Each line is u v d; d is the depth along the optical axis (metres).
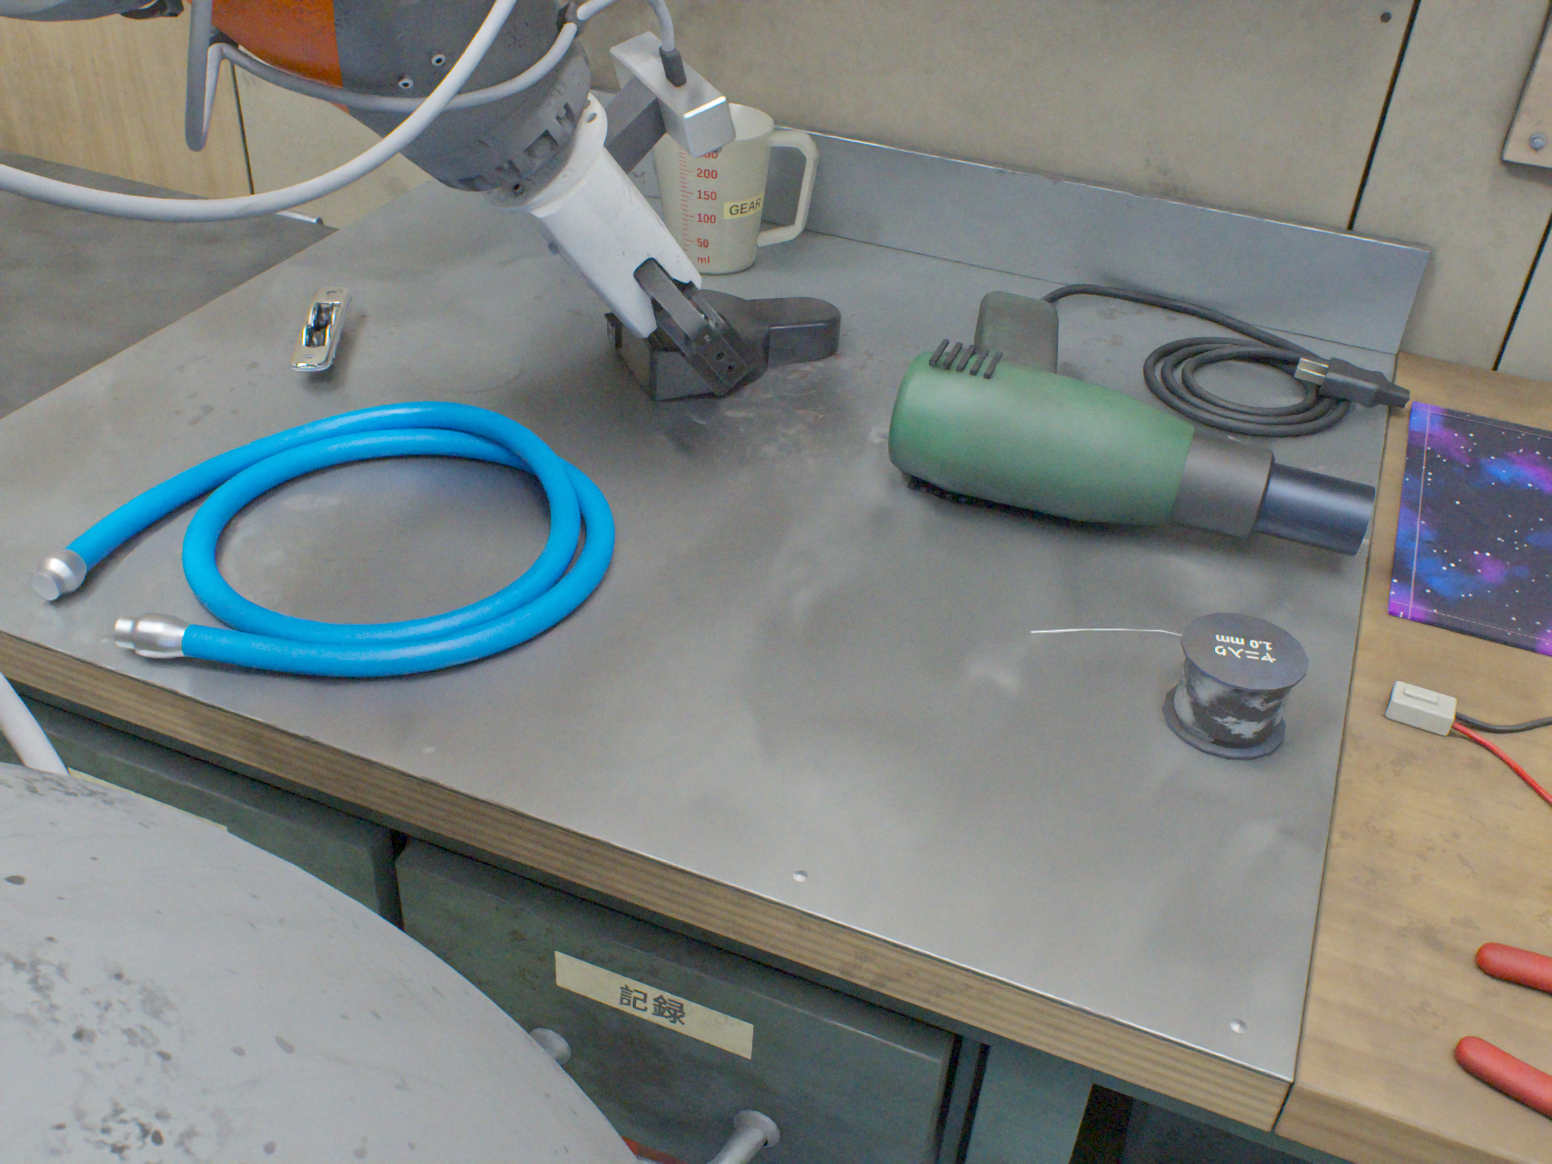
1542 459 0.825
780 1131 0.621
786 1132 0.620
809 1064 0.589
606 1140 0.129
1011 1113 0.576
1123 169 0.949
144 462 0.744
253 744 0.604
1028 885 0.544
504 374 0.842
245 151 1.216
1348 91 0.874
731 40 1.003
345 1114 0.098
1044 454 0.711
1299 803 0.589
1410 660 0.670
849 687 0.632
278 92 1.170
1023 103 0.951
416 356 0.854
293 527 0.705
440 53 0.615
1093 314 0.954
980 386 0.720
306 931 0.118
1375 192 0.895
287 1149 0.092
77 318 0.963
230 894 0.116
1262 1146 0.995
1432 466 0.812
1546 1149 0.465
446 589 0.672
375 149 0.489
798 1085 0.599
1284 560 0.732
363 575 0.677
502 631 0.630
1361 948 0.529
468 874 0.620
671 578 0.689
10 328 0.946
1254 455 0.706
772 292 0.953
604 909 0.609
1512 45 0.826
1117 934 0.528
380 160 0.489
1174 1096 0.506
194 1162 0.087
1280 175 0.914
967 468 0.726
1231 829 0.575
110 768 0.671
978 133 0.972
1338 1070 0.485
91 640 0.628
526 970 0.630
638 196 0.735
